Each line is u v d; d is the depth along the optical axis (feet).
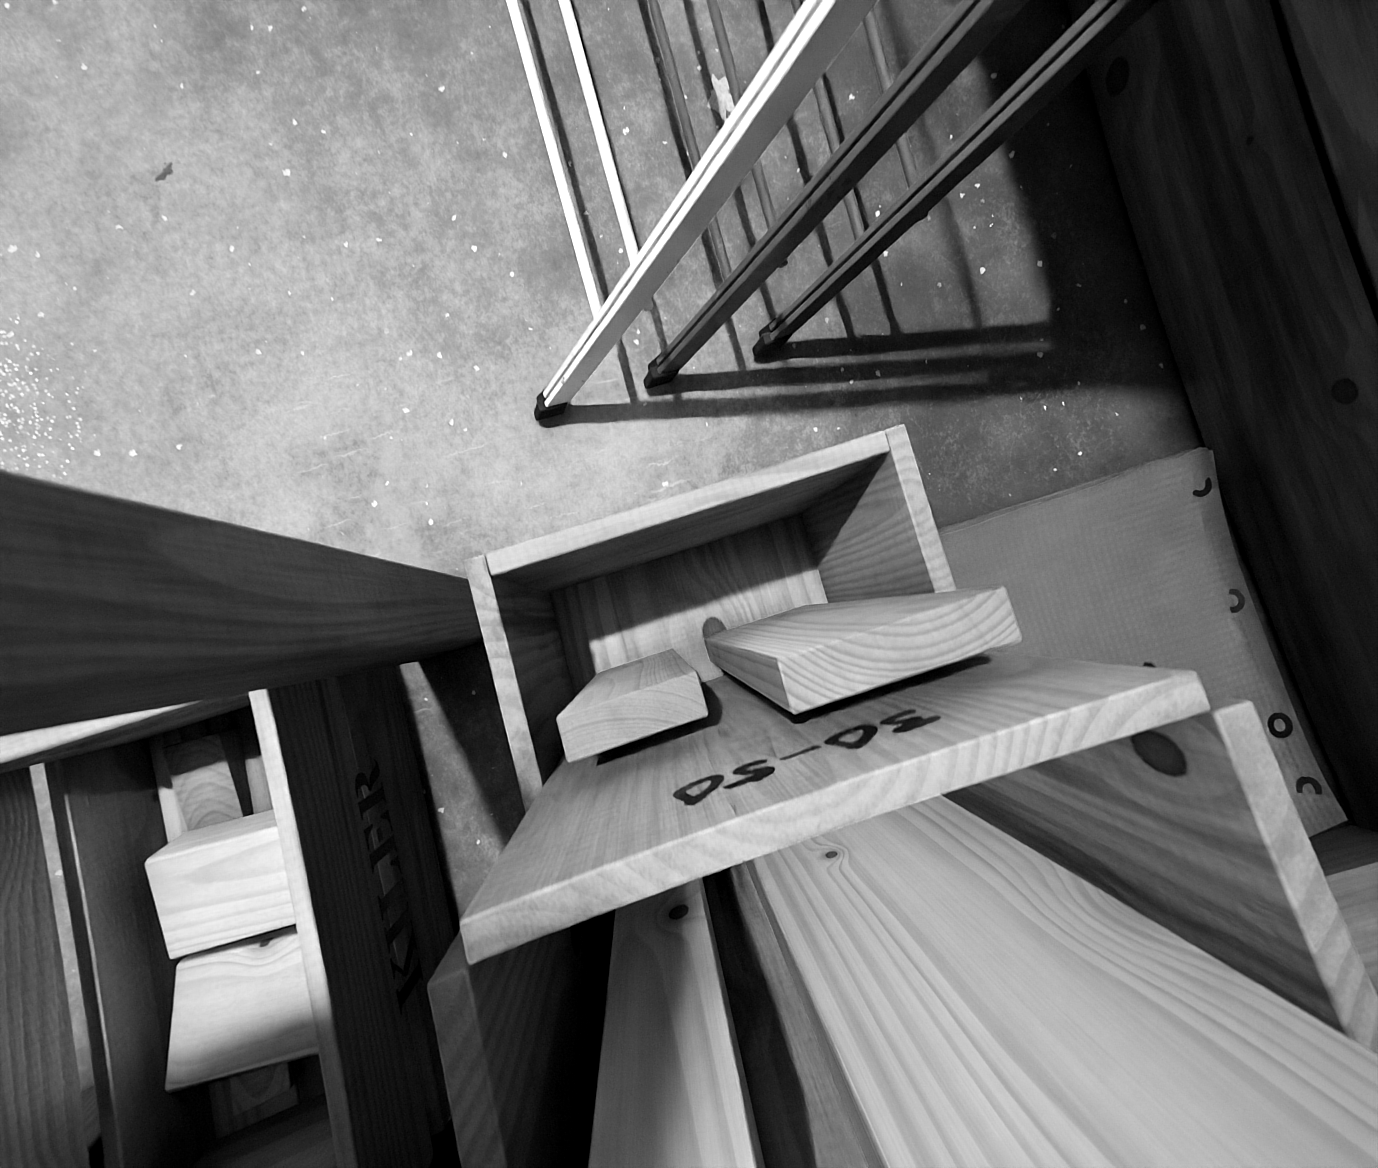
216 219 1.678
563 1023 0.763
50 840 1.533
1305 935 0.570
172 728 1.476
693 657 1.575
